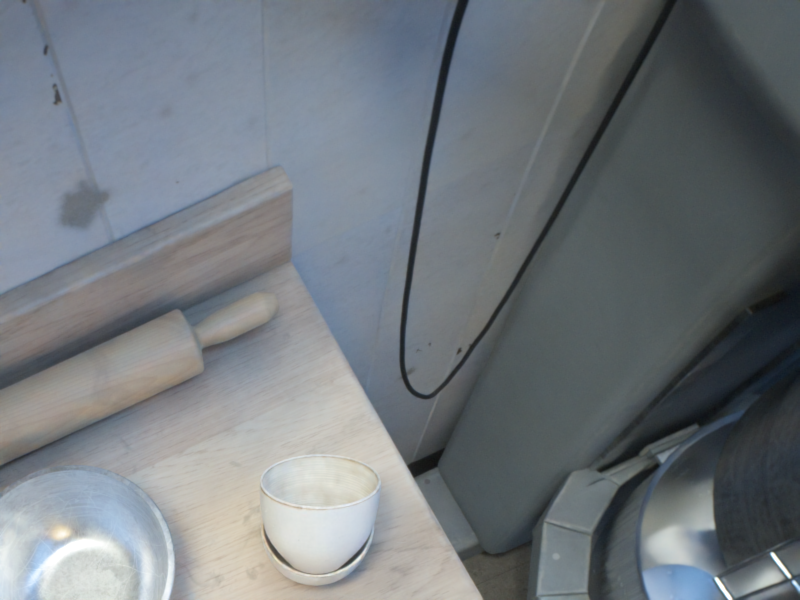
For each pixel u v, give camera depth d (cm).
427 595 60.2
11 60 45.2
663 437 102.1
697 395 88.6
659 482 103.4
